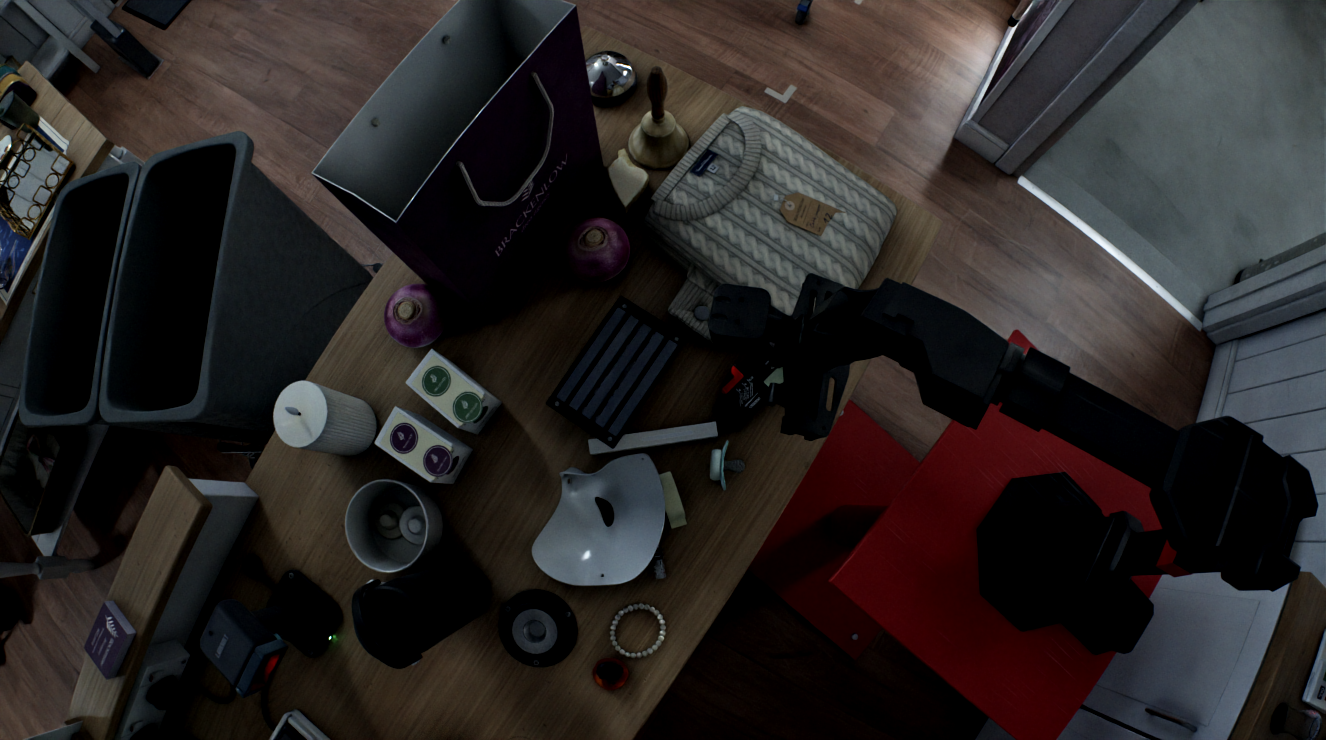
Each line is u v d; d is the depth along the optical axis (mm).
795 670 1538
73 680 1410
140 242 833
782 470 719
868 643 1542
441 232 519
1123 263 1786
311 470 702
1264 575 279
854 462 1630
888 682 1534
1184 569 414
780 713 1515
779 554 1582
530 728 655
